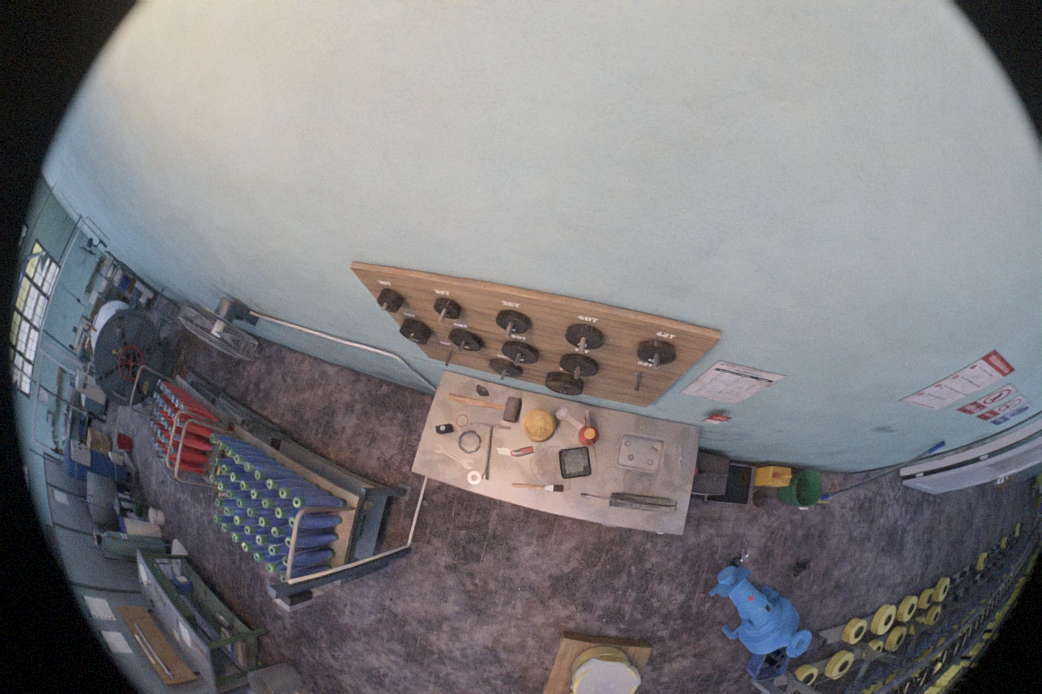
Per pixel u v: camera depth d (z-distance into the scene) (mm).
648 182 367
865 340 479
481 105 312
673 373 839
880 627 1047
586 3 182
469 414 1403
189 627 702
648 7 172
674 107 264
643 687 1395
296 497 1051
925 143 135
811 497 1707
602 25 201
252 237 702
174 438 1112
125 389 1491
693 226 410
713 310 573
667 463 1296
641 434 1350
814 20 113
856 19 82
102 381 1124
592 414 1391
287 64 235
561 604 1713
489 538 1901
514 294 668
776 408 944
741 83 211
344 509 1283
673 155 320
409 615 1659
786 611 1252
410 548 1835
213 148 364
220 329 1367
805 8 107
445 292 730
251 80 243
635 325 663
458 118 333
